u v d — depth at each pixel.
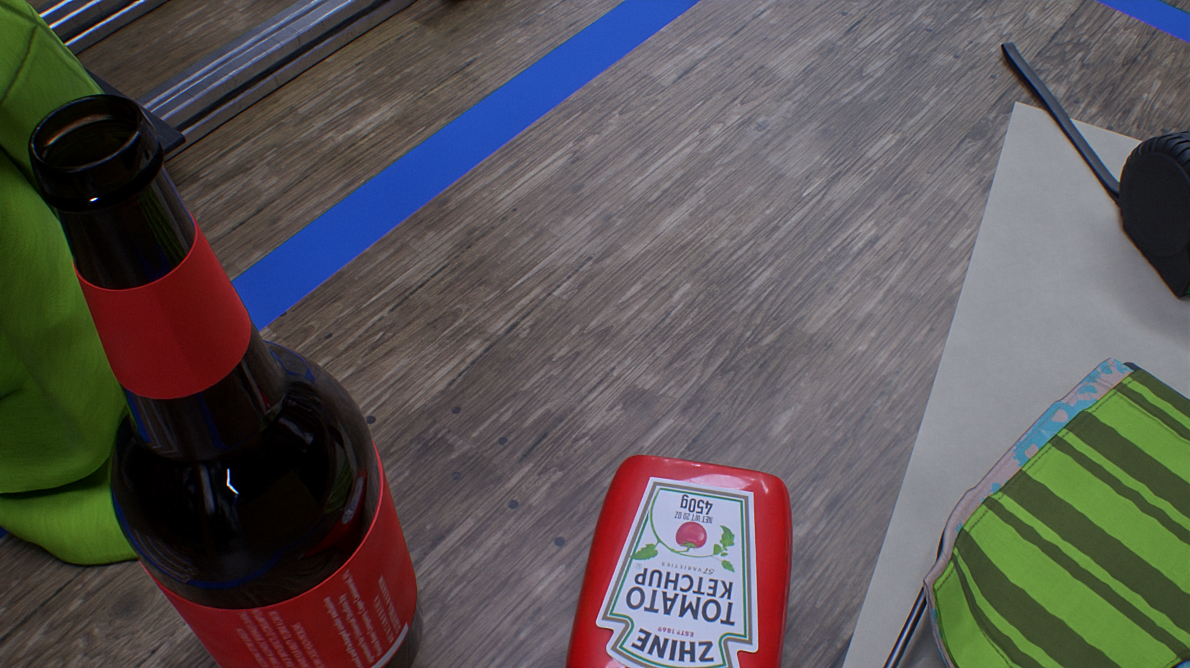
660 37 0.704
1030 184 0.625
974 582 0.446
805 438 0.511
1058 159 0.639
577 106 0.658
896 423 0.517
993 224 0.603
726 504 0.431
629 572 0.415
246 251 0.579
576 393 0.524
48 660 0.431
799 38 0.708
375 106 0.656
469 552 0.470
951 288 0.572
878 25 0.720
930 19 0.727
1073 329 0.556
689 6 0.727
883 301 0.565
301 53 0.669
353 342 0.541
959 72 0.691
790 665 0.440
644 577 0.414
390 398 0.520
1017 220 0.605
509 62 0.685
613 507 0.434
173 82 0.622
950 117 0.661
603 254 0.582
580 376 0.531
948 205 0.612
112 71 0.677
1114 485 0.486
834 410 0.521
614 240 0.588
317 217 0.595
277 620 0.333
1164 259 0.574
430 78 0.673
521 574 0.464
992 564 0.458
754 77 0.680
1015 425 0.517
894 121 0.657
